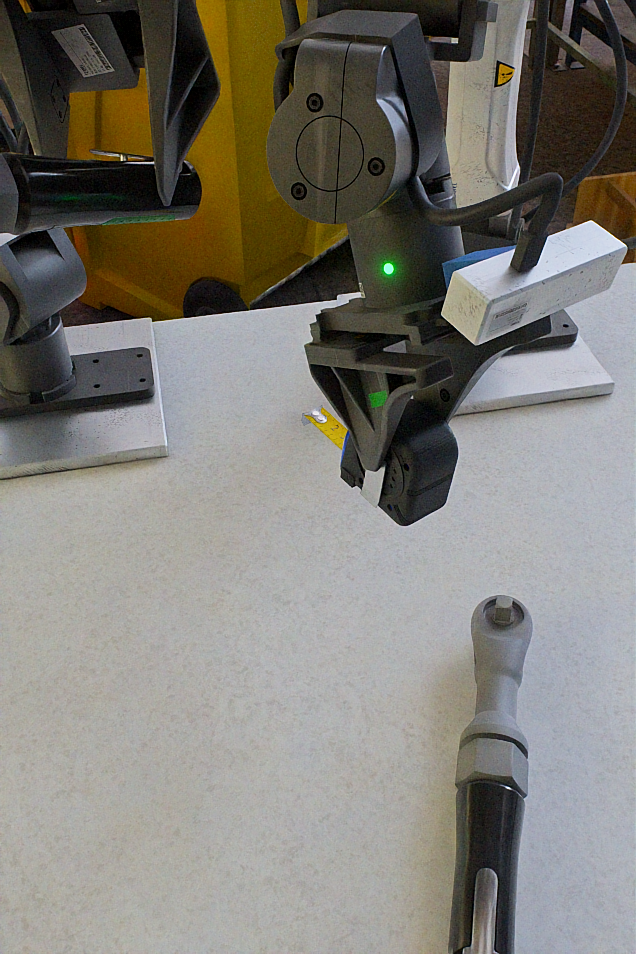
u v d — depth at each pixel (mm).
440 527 718
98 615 659
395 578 679
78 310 2412
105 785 559
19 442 787
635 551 695
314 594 669
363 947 487
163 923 498
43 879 518
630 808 542
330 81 382
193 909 503
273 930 494
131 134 2022
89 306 2426
